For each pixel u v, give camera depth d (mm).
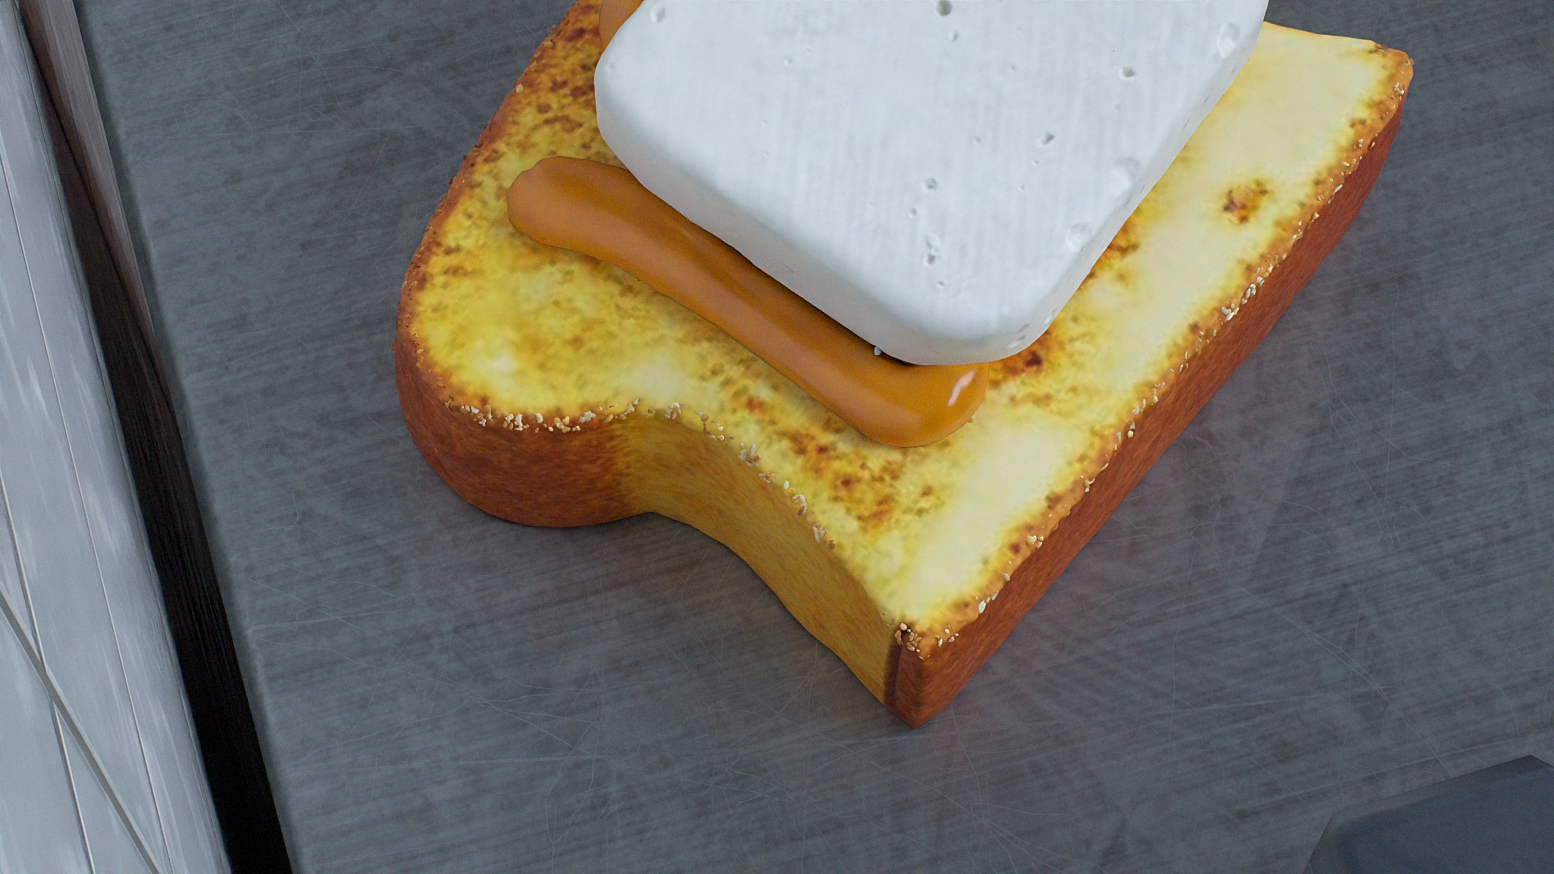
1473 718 600
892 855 592
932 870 591
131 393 697
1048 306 562
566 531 612
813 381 572
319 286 629
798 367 573
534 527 613
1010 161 561
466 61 645
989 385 579
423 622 607
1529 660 603
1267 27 604
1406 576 609
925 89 565
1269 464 616
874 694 599
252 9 649
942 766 597
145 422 718
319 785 597
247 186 636
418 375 584
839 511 572
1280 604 607
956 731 600
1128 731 599
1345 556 610
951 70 566
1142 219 589
